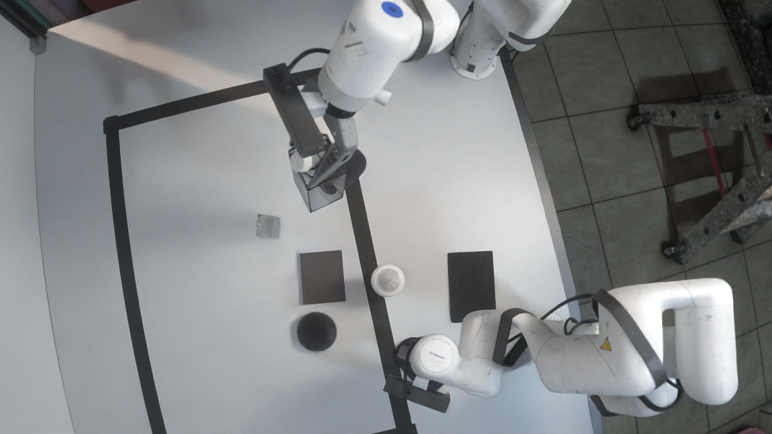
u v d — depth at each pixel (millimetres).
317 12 1203
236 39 1178
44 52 1145
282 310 1072
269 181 1120
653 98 2030
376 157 1145
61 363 1012
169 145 1121
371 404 1047
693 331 530
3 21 991
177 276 1070
